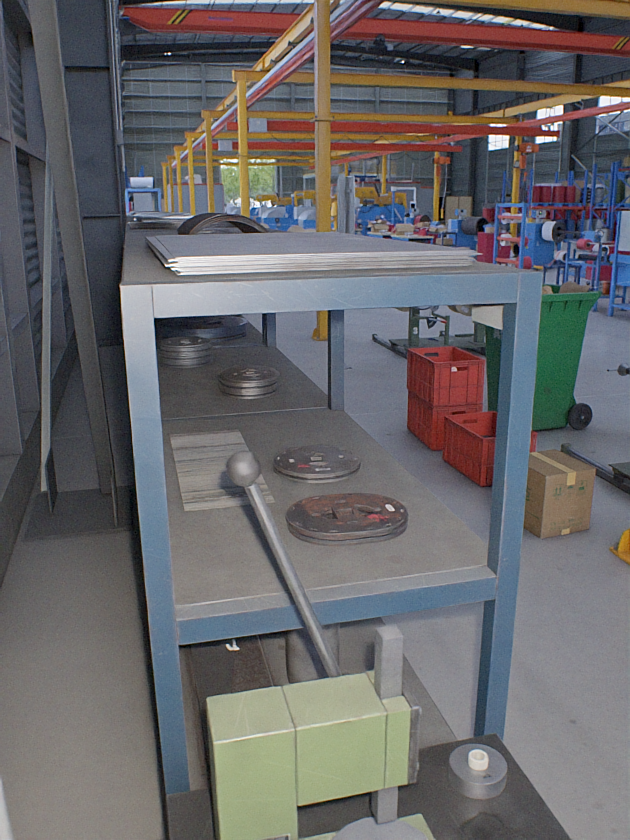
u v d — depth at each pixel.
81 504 3.982
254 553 1.276
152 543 1.027
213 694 1.507
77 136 8.081
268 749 0.785
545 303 4.894
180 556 1.266
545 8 8.373
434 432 4.821
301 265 1.089
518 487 1.150
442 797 1.093
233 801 0.793
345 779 0.823
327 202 8.405
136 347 0.946
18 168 5.841
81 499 4.051
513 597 1.209
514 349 1.080
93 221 8.375
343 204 6.897
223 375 2.362
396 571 1.208
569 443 4.747
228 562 1.244
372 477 1.625
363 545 1.302
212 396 2.323
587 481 3.571
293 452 1.717
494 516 1.184
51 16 2.078
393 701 0.828
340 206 6.896
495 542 1.187
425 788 1.111
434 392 4.737
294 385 2.453
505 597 1.205
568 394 5.205
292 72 11.379
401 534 1.344
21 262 4.505
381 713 0.809
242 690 1.522
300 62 10.594
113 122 8.131
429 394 4.835
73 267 2.745
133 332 0.940
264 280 0.964
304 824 1.047
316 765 0.807
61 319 6.870
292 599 1.126
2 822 0.269
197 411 2.156
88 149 8.147
